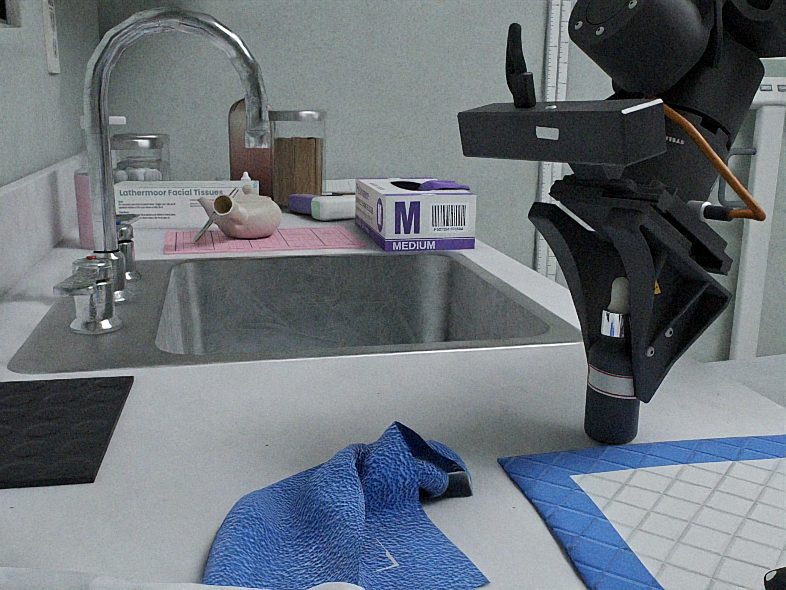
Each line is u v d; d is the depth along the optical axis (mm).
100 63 757
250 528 370
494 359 655
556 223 476
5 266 854
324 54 1966
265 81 1952
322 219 1351
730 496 430
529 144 431
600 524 398
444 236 1116
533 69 2083
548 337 710
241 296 1039
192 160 1959
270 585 347
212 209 1191
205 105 1936
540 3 2047
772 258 2360
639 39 434
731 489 438
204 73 1919
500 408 552
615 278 510
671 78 454
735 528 398
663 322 476
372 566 365
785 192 2318
